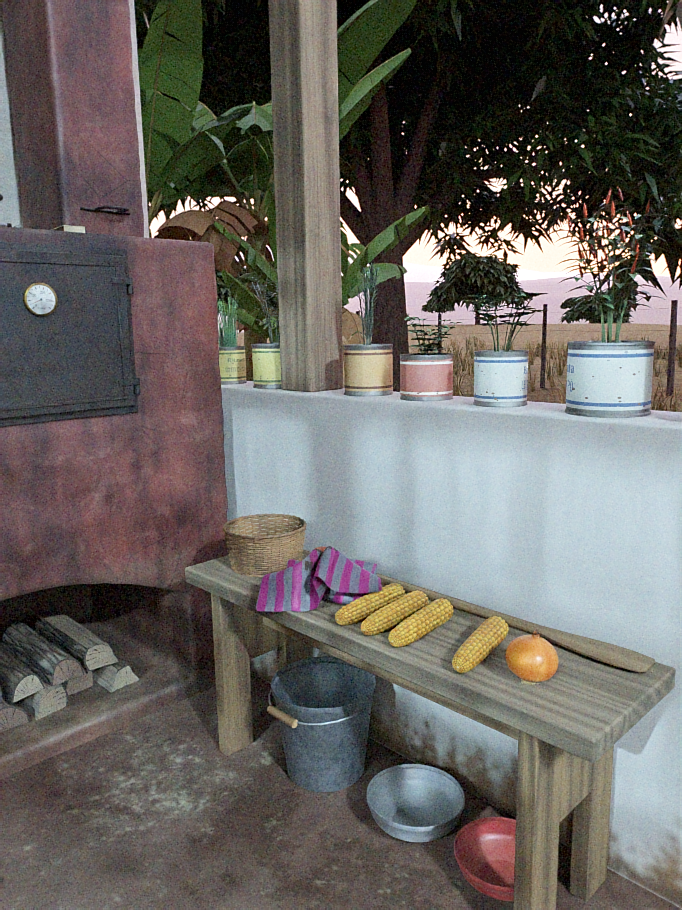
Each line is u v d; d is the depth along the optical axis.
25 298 1.519
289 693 1.691
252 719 1.865
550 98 8.775
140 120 2.444
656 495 1.175
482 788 1.532
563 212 12.577
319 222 1.752
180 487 1.883
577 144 8.654
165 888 1.309
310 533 1.827
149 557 1.844
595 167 8.427
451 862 1.359
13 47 2.020
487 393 1.427
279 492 1.896
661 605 1.194
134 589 2.172
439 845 1.404
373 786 1.498
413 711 1.649
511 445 1.361
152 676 2.002
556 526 1.315
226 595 1.591
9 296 1.506
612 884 1.299
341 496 1.724
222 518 1.994
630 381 1.227
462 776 1.568
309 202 1.723
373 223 9.706
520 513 1.367
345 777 1.571
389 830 1.385
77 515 1.691
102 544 1.745
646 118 9.099
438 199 10.096
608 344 1.219
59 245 1.580
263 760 1.689
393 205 9.591
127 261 1.697
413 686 1.397
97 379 1.664
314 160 1.719
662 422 1.174
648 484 1.182
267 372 1.918
